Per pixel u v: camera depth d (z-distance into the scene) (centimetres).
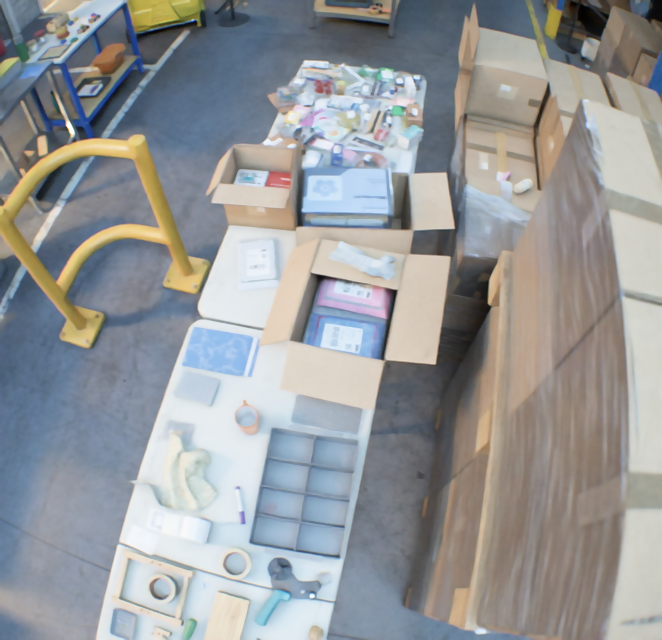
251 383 182.0
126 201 324.6
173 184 331.6
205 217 316.3
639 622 40.9
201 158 344.1
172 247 263.4
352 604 206.3
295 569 149.7
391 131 250.2
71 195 329.4
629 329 60.4
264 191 192.5
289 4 469.3
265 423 174.6
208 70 402.5
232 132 357.9
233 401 178.5
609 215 70.7
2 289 289.7
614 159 77.5
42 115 338.0
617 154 78.2
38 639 184.6
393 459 241.4
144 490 161.4
